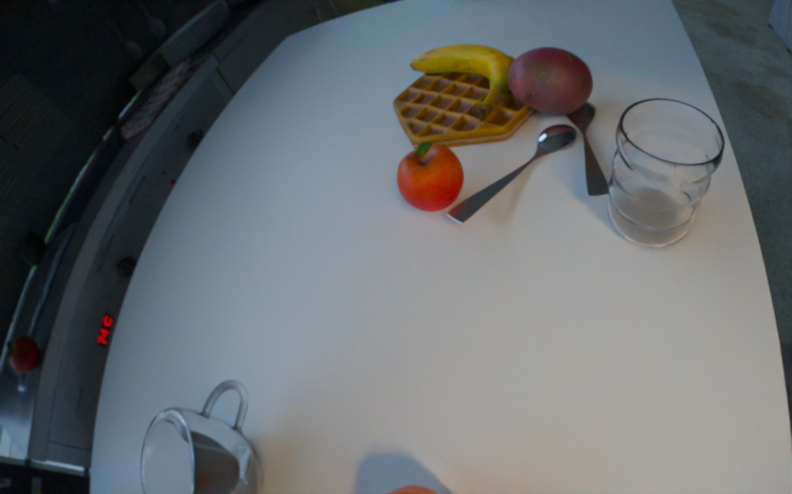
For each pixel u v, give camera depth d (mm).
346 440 252
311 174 344
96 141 361
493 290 293
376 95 390
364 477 244
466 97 360
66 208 299
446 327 283
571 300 291
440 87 371
